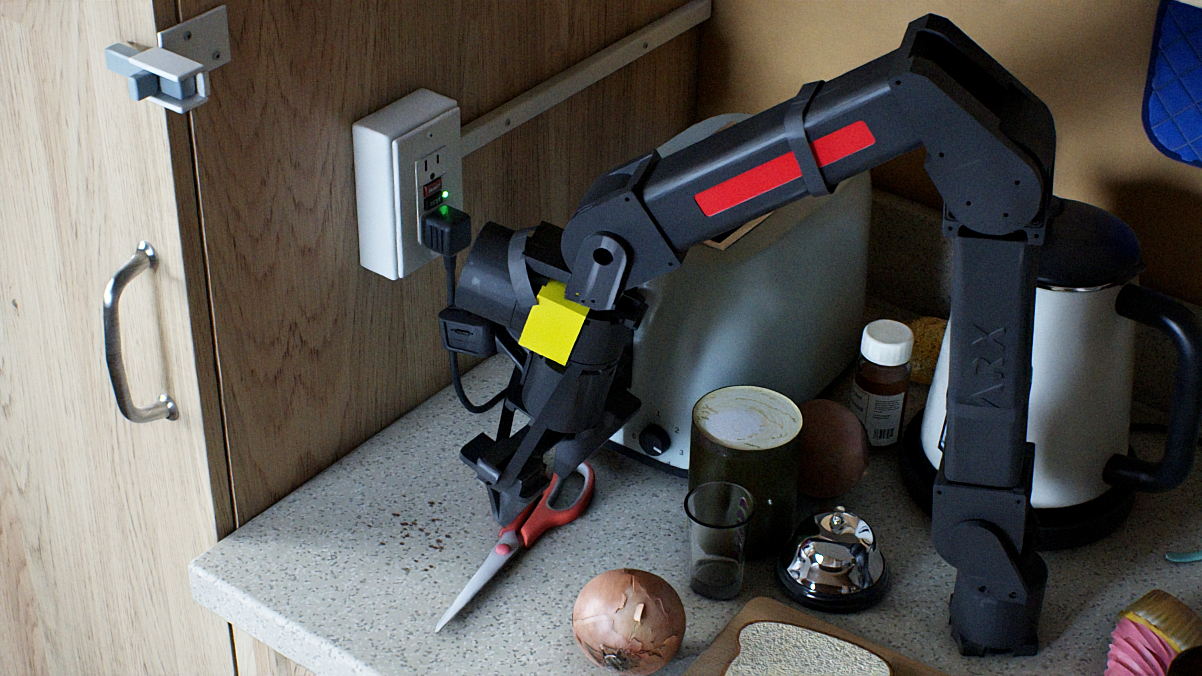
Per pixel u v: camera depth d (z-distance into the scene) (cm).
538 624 135.2
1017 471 124.7
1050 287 133.3
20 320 146.6
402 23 138.3
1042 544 142.0
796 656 128.8
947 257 163.4
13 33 129.8
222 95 126.2
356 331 147.0
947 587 139.1
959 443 124.4
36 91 131.2
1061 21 149.1
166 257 130.1
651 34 162.9
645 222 121.6
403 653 132.6
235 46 125.6
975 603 131.1
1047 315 134.3
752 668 127.8
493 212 156.0
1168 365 154.5
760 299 141.7
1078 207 140.4
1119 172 151.9
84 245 136.4
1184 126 143.6
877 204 165.5
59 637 167.2
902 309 168.9
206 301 132.4
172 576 149.3
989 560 126.9
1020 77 153.6
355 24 134.3
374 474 148.9
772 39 167.2
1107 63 148.2
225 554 140.8
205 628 149.8
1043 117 115.6
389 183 138.0
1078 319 134.3
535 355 132.4
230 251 132.3
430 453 151.2
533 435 130.2
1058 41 150.0
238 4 124.4
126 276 129.5
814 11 163.2
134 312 135.7
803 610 136.9
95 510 152.6
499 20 147.4
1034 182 111.2
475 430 153.8
